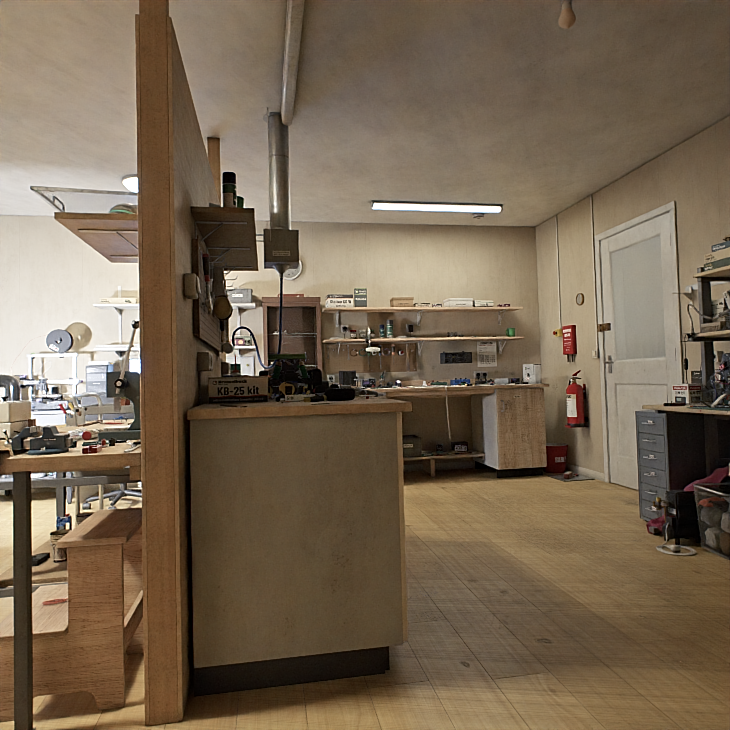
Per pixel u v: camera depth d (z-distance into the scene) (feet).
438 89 9.920
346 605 5.752
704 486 10.100
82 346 16.673
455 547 10.019
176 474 5.134
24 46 8.345
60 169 13.094
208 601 5.517
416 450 17.180
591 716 4.985
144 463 5.089
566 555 9.412
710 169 11.773
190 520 5.847
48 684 5.214
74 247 16.736
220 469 5.584
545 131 11.757
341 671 5.725
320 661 5.692
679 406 9.771
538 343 19.233
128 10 7.607
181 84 5.875
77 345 16.650
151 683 5.031
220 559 5.552
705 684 5.441
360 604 5.778
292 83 9.231
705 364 10.714
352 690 5.505
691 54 9.037
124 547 6.384
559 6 7.767
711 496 9.761
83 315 16.710
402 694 5.411
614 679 5.576
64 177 13.600
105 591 5.329
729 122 11.271
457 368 18.691
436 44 8.576
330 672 5.705
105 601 5.326
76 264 16.728
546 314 18.756
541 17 7.996
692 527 9.909
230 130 11.310
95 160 12.628
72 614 5.271
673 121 11.450
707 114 11.177
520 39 8.507
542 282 18.979
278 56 8.779
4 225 16.422
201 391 7.088
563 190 15.577
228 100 10.106
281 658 5.626
